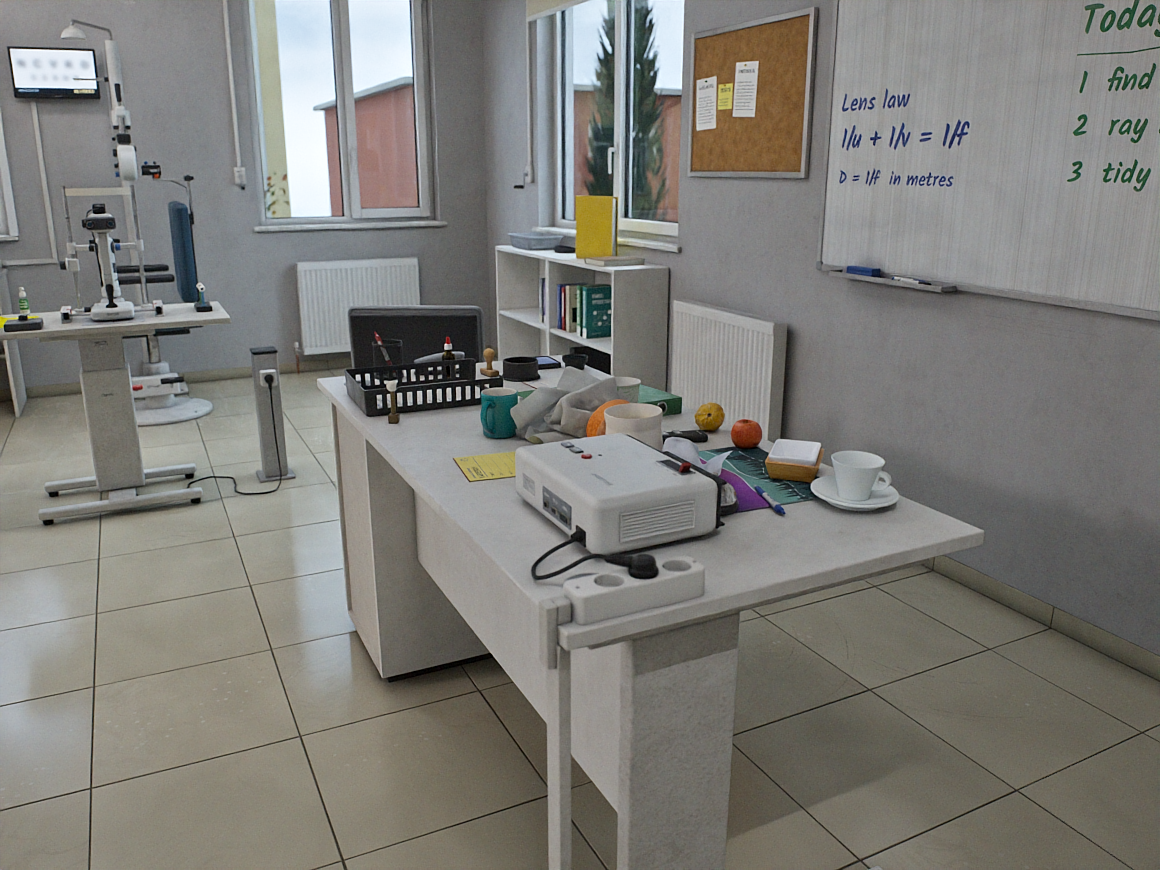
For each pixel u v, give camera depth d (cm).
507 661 177.6
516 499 158.3
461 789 197.3
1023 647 255.7
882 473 152.3
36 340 531.4
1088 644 255.4
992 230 266.7
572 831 184.7
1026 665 246.3
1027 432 266.5
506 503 156.4
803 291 348.6
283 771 202.7
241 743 212.5
